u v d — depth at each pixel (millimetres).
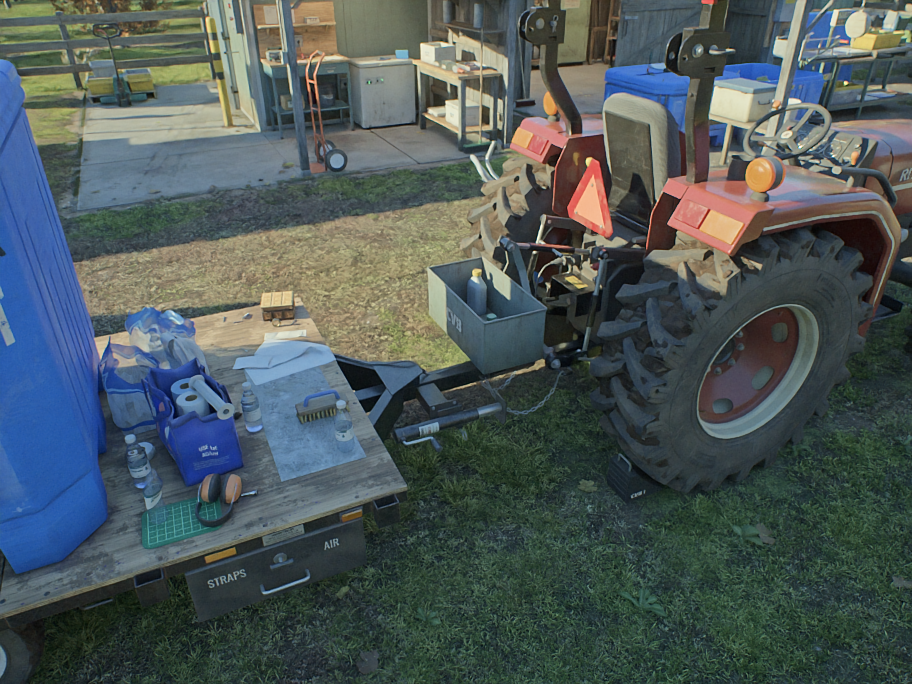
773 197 2454
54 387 1833
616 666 2302
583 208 3076
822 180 2666
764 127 6486
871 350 4042
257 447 2441
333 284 4903
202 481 2285
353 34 8947
